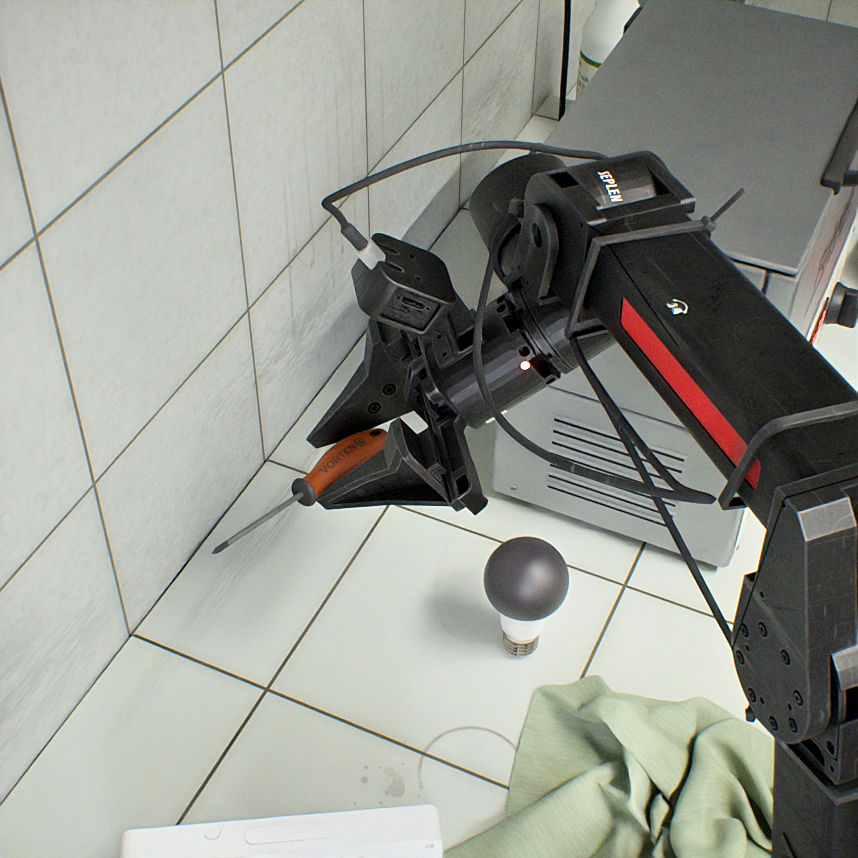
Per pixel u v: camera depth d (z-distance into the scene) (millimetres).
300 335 1134
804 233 871
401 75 1163
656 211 654
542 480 1064
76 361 837
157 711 963
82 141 774
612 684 982
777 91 996
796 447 535
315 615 1025
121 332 875
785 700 548
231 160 938
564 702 949
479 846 880
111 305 854
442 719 960
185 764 933
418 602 1034
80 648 951
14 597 853
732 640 580
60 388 830
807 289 928
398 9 1116
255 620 1021
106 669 989
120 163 816
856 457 530
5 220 732
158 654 998
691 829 865
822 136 953
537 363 760
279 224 1036
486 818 905
